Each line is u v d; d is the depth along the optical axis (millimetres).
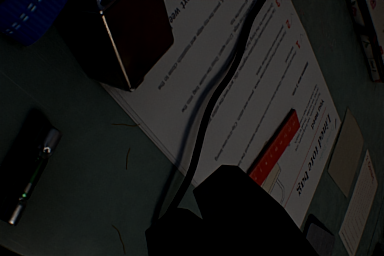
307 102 421
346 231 551
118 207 241
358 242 604
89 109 222
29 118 194
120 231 243
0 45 179
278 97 373
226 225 59
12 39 183
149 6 198
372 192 636
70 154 214
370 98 595
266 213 58
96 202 228
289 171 399
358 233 598
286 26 379
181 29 271
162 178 268
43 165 188
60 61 205
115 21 180
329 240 492
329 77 466
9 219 174
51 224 206
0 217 172
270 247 51
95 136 226
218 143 309
